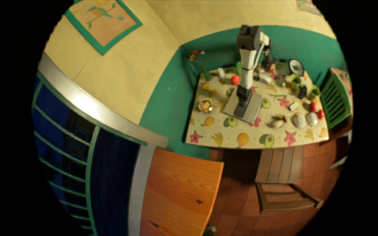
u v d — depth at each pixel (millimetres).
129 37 353
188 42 705
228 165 1066
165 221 254
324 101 324
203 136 629
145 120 475
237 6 337
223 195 882
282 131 390
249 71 377
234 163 1043
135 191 416
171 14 481
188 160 389
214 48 709
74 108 201
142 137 366
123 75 364
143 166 486
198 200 278
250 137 481
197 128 680
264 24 373
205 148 1122
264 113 496
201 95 812
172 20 530
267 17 311
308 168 430
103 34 220
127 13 283
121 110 362
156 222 259
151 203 338
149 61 491
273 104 484
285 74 502
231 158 1094
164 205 311
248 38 284
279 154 526
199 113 734
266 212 156
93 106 201
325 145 337
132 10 304
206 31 585
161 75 578
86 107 178
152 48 500
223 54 740
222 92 724
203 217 225
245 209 642
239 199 762
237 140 512
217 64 855
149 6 399
